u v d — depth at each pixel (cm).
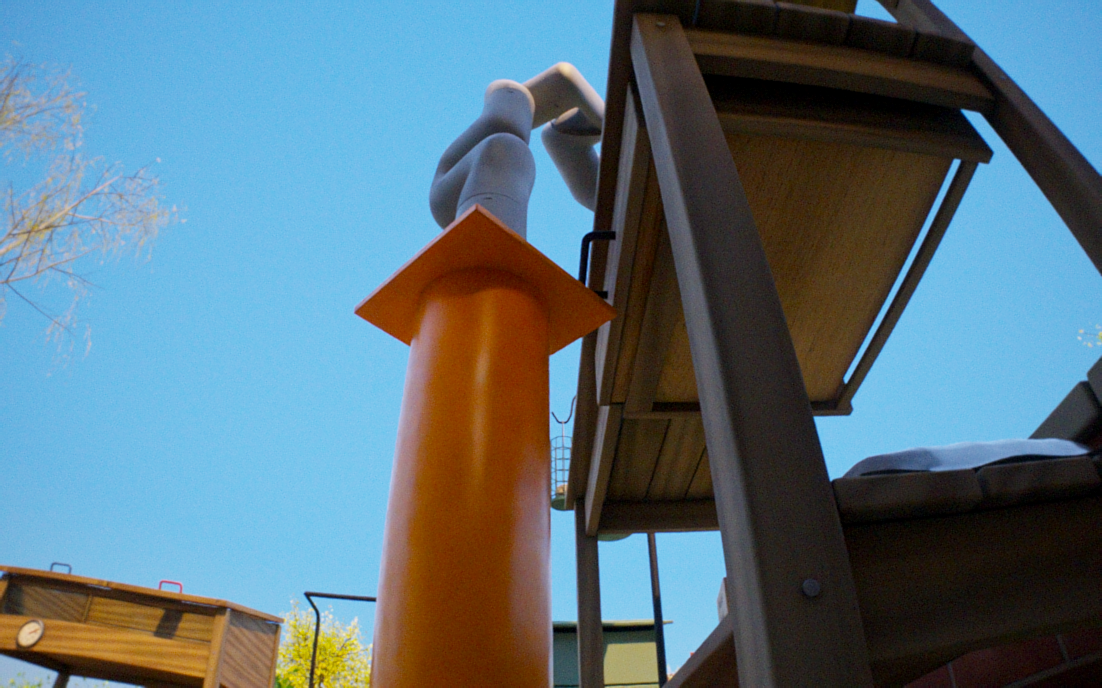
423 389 62.8
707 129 47.8
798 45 62.8
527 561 53.1
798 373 33.2
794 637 24.3
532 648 48.8
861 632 24.3
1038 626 25.1
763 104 63.0
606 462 110.6
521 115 101.5
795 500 28.4
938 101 61.7
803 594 25.5
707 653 48.2
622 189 72.6
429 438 58.5
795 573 26.1
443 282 71.6
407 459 58.5
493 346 65.1
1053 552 27.6
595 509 123.8
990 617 25.5
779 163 66.2
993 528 28.6
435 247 69.5
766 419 31.2
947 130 63.9
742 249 39.1
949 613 25.8
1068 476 29.2
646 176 66.8
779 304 36.3
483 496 54.5
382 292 74.3
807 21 62.8
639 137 63.1
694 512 139.2
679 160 44.8
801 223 72.3
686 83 52.4
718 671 52.0
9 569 190.2
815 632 24.4
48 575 190.9
